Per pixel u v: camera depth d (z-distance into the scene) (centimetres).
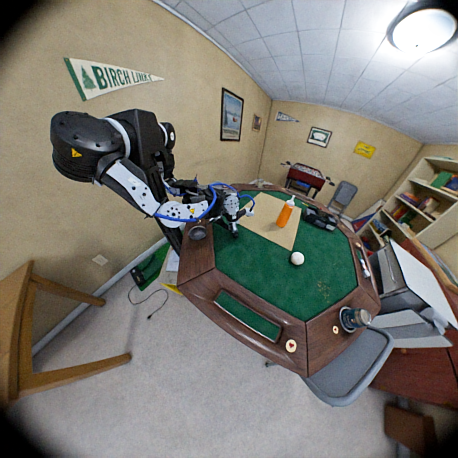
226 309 29.6
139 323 61.8
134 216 82.5
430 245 44.5
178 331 65.2
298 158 217.8
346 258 45.9
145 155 20.4
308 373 15.3
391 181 120.3
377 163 124.6
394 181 116.3
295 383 41.1
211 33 33.6
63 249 36.4
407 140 72.0
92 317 50.4
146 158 21.0
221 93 86.3
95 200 49.7
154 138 22.1
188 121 81.1
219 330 70.7
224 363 52.9
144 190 16.6
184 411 25.7
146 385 32.0
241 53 56.4
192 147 101.8
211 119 99.1
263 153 257.1
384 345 15.1
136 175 15.4
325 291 33.8
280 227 59.2
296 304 30.8
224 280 35.3
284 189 100.6
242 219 61.2
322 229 62.3
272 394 37.0
